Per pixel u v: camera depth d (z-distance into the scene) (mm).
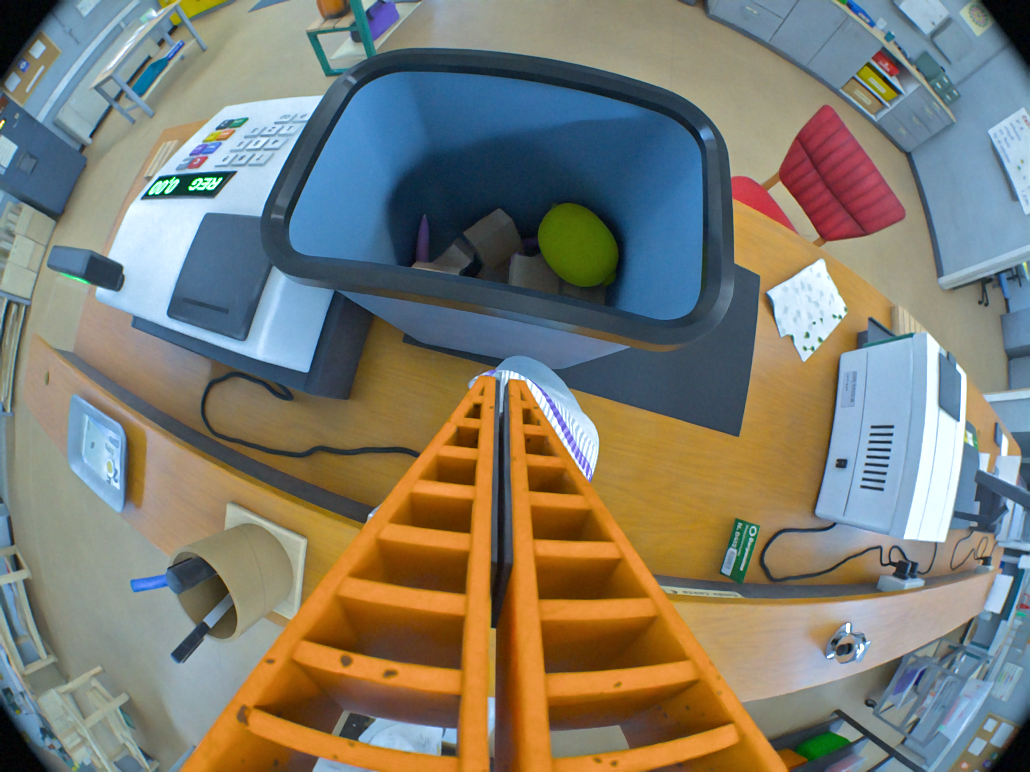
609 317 189
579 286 415
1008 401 880
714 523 484
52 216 1290
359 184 276
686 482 485
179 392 455
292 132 318
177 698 1147
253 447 453
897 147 1743
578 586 53
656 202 302
